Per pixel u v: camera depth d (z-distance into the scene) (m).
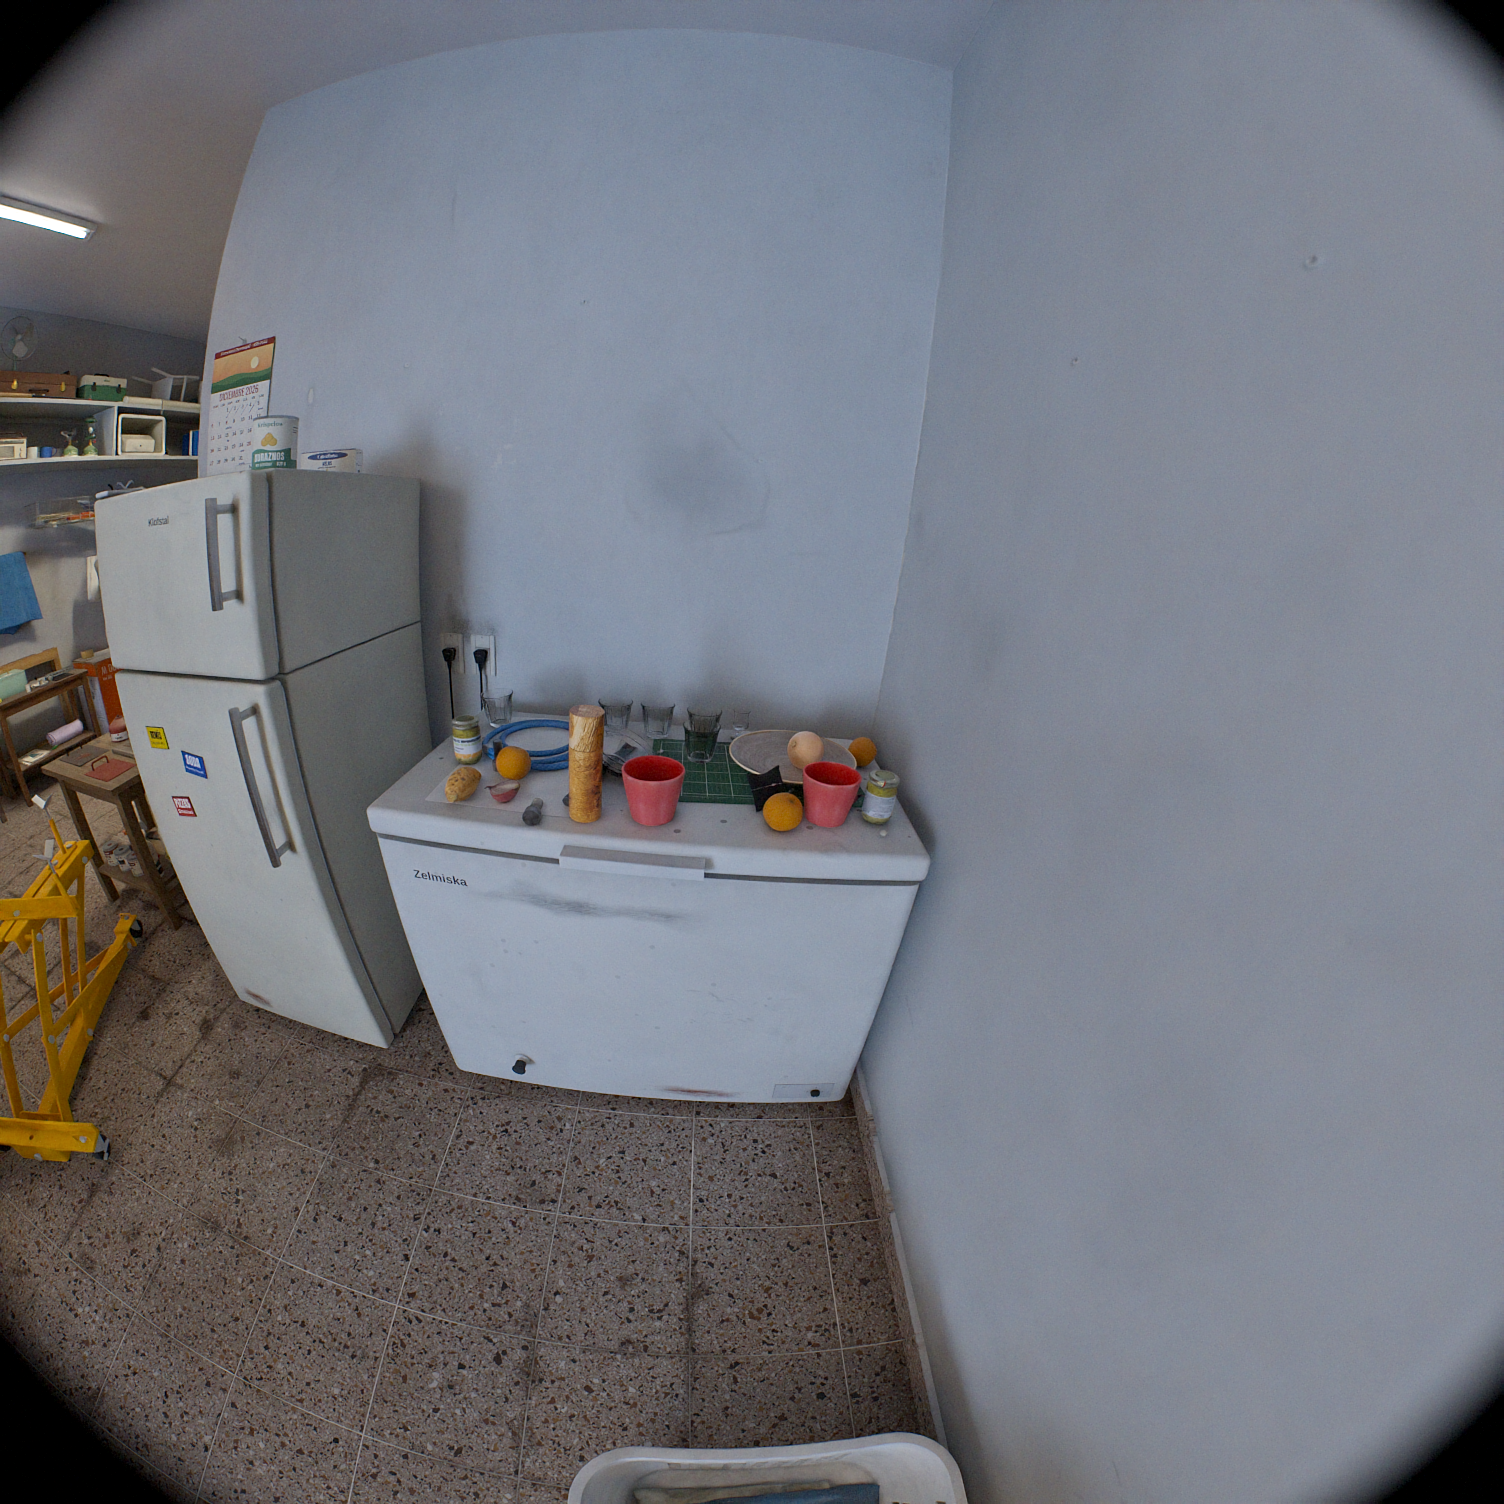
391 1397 0.339
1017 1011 0.650
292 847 0.833
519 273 1.005
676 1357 0.579
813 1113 1.195
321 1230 0.597
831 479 1.280
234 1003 1.024
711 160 0.926
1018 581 0.778
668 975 0.978
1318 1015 0.241
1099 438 0.561
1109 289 0.490
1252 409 0.325
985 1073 0.692
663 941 0.944
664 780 0.965
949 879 0.938
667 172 0.932
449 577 1.285
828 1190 0.984
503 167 0.866
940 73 0.810
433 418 1.124
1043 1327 0.366
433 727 1.433
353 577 0.945
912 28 0.663
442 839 0.832
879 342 1.152
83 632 1.784
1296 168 0.180
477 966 0.950
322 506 0.795
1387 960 0.198
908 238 1.041
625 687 1.439
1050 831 0.650
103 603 0.597
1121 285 0.466
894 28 0.674
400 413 1.104
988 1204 0.579
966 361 0.956
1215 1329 0.183
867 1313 0.694
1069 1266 0.382
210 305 1.679
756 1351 0.609
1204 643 0.414
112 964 0.819
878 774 0.995
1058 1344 0.330
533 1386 0.461
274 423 0.675
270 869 0.850
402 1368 0.404
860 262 1.066
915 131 0.903
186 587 0.627
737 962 0.975
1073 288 0.565
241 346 0.919
